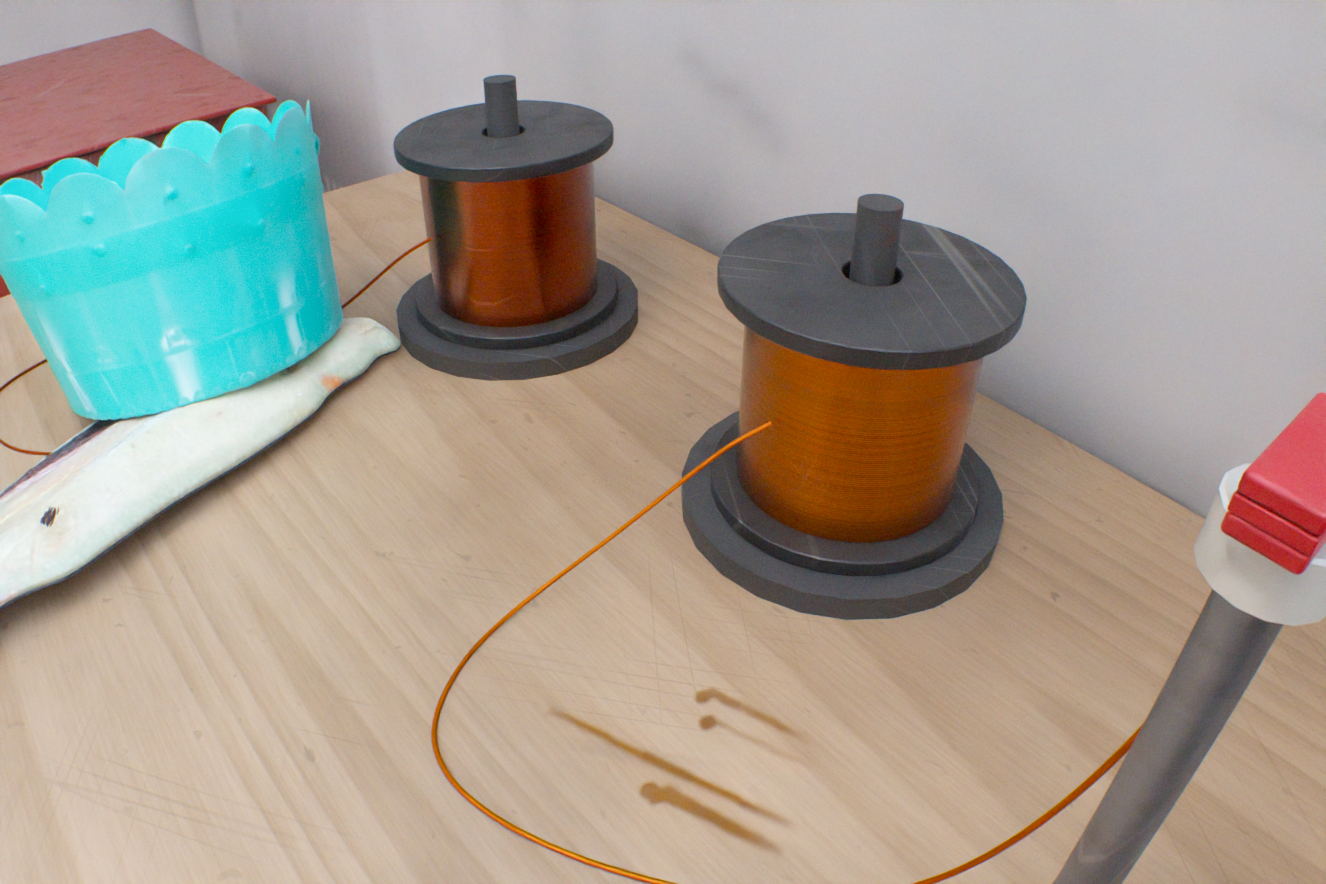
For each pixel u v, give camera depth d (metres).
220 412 0.458
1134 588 0.399
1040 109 0.431
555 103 0.564
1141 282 0.424
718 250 0.669
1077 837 0.302
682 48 0.614
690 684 0.361
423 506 0.446
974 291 0.364
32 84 1.078
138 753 0.328
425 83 0.928
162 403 0.454
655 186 0.697
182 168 0.411
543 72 0.754
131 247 0.414
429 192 0.511
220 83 0.995
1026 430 0.495
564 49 0.719
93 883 0.284
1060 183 0.439
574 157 0.488
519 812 0.315
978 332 0.337
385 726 0.344
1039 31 0.414
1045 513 0.441
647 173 0.699
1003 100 0.445
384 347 0.548
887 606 0.384
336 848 0.302
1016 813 0.311
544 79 0.757
